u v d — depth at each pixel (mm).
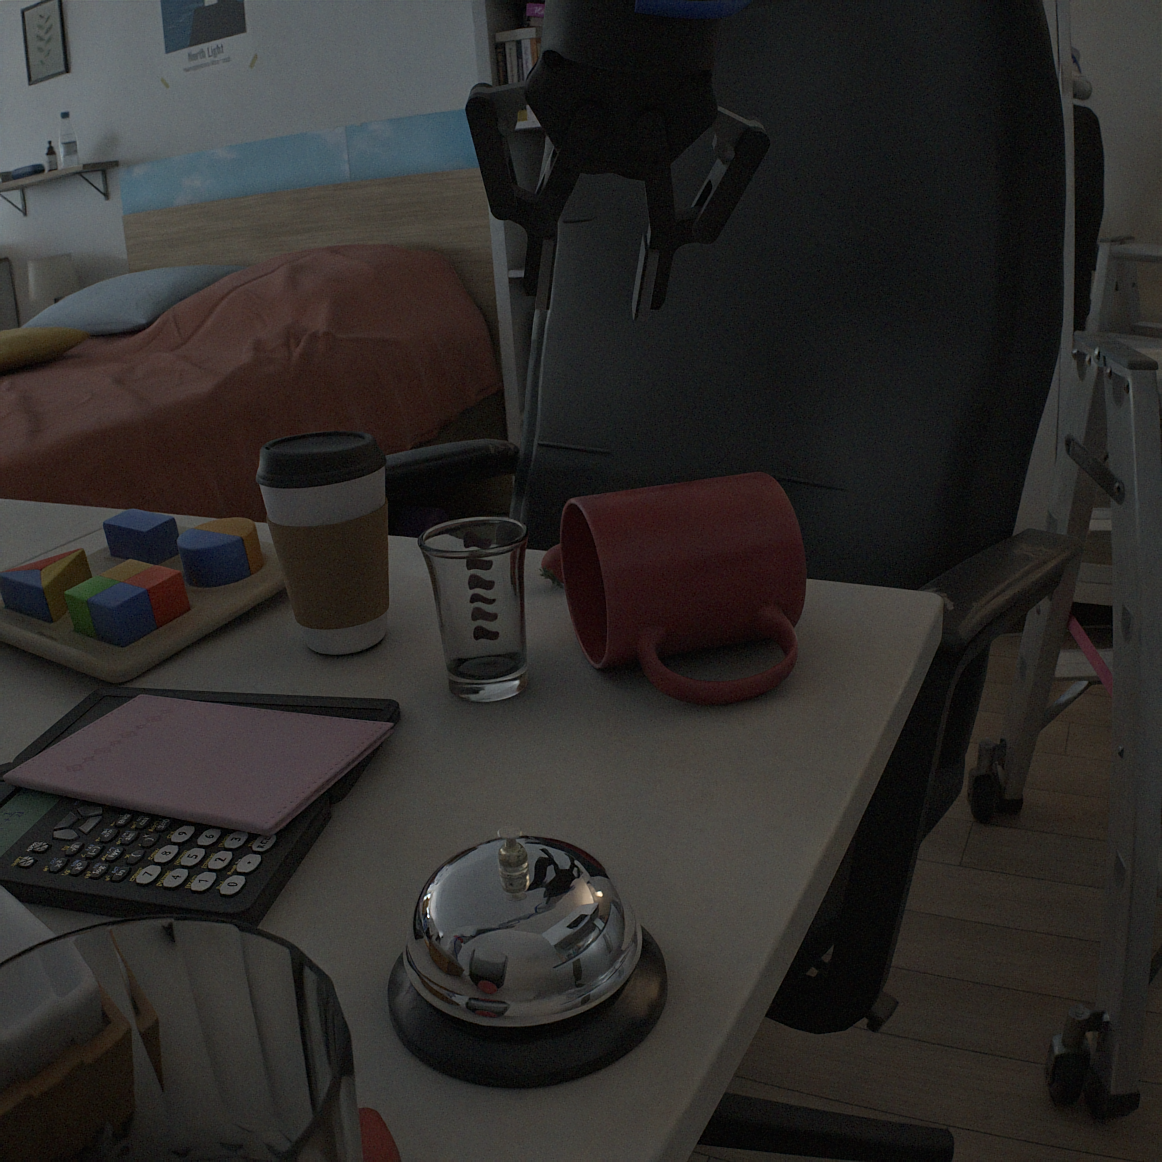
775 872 376
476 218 3016
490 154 472
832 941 750
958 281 825
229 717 492
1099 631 2240
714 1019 311
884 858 682
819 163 889
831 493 894
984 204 794
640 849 396
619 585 494
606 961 300
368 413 2611
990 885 1496
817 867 379
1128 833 1038
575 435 1073
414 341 2787
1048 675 1446
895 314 865
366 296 2807
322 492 531
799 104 891
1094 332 1183
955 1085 1157
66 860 389
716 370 964
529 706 508
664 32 414
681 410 986
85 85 3576
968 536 810
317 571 548
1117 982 1039
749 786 430
